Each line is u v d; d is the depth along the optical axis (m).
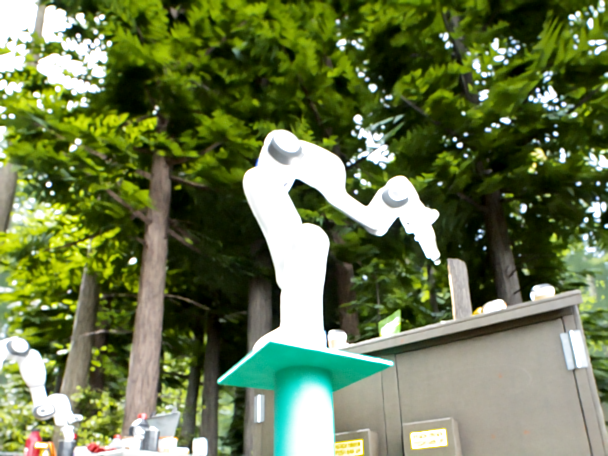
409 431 1.112
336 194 1.318
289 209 1.112
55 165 5.757
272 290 8.562
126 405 6.535
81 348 8.951
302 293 1.050
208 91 8.017
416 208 1.382
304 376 0.967
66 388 8.597
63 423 2.400
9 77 6.920
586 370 1.008
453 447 1.047
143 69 6.730
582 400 0.996
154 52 7.141
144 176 7.609
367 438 1.165
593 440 0.966
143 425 2.154
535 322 1.092
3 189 8.428
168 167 7.837
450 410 1.141
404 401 1.211
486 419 1.091
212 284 8.446
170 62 7.373
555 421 1.014
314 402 0.957
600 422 0.968
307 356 0.913
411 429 1.110
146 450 2.025
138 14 6.607
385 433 1.217
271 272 8.283
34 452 2.435
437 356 1.196
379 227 1.424
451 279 1.401
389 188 1.333
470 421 1.109
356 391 1.294
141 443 2.121
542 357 1.062
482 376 1.122
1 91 5.609
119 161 7.071
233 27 7.445
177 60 7.981
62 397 2.406
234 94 8.470
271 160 1.134
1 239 6.856
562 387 1.024
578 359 1.012
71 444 2.226
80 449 2.219
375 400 1.256
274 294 8.640
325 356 0.920
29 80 7.047
